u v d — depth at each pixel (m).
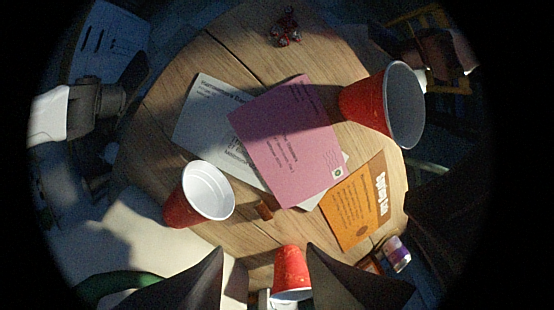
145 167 0.209
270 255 0.261
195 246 0.220
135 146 0.199
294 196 0.213
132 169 0.211
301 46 0.160
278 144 0.193
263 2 0.136
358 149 0.199
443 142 0.916
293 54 0.164
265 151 0.195
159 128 0.191
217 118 0.186
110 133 0.180
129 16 0.335
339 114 0.185
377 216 0.238
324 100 0.181
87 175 0.608
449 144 0.847
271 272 0.284
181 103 0.182
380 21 0.609
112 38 0.305
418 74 0.140
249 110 0.181
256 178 0.207
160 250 0.151
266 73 0.172
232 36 0.156
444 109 0.769
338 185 0.213
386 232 0.262
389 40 0.130
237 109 0.181
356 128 0.190
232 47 0.161
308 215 0.230
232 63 0.168
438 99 0.751
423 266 0.529
